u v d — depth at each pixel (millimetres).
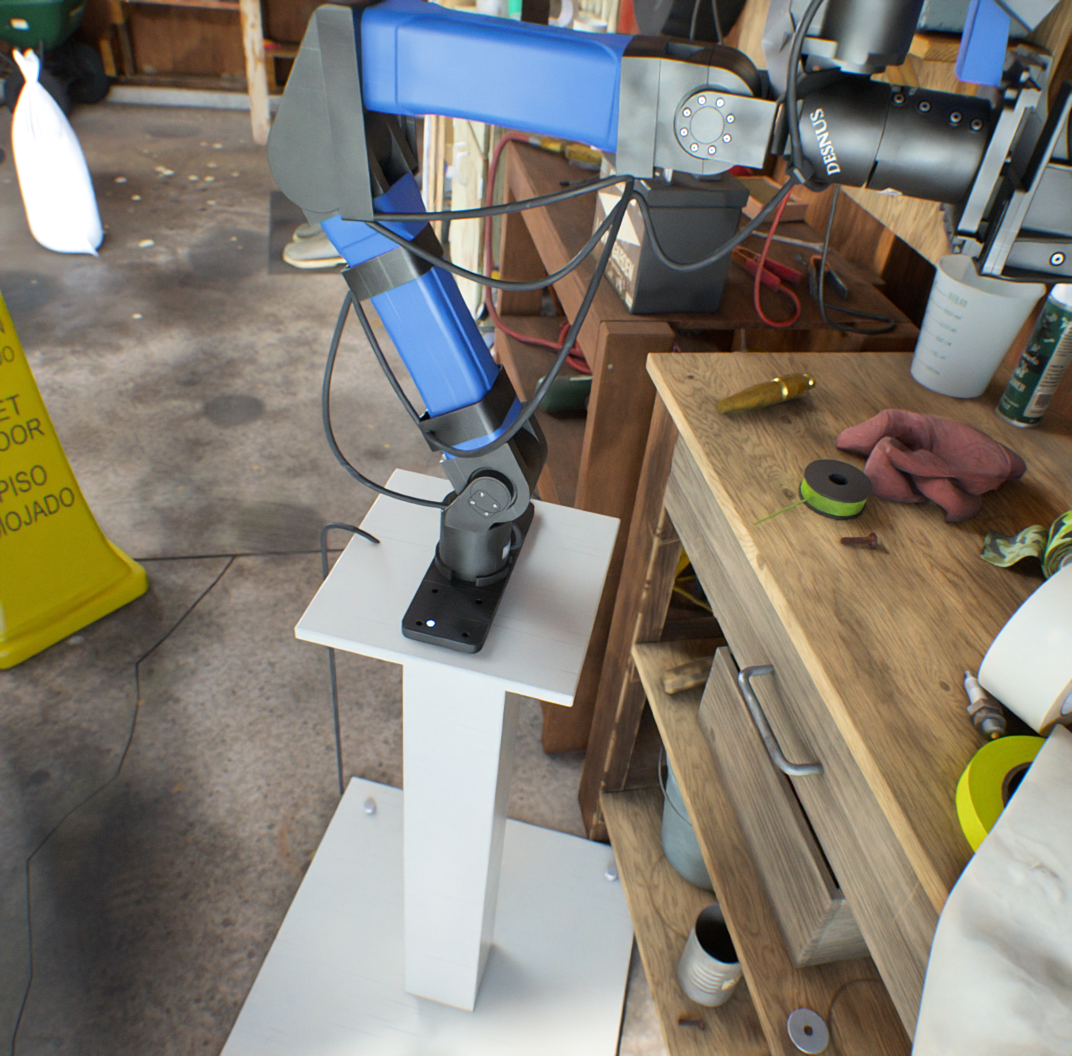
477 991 1226
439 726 872
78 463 2071
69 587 1664
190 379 2396
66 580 1657
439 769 913
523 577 804
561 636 753
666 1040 1100
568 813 1492
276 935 1287
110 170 3490
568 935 1319
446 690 838
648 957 1176
